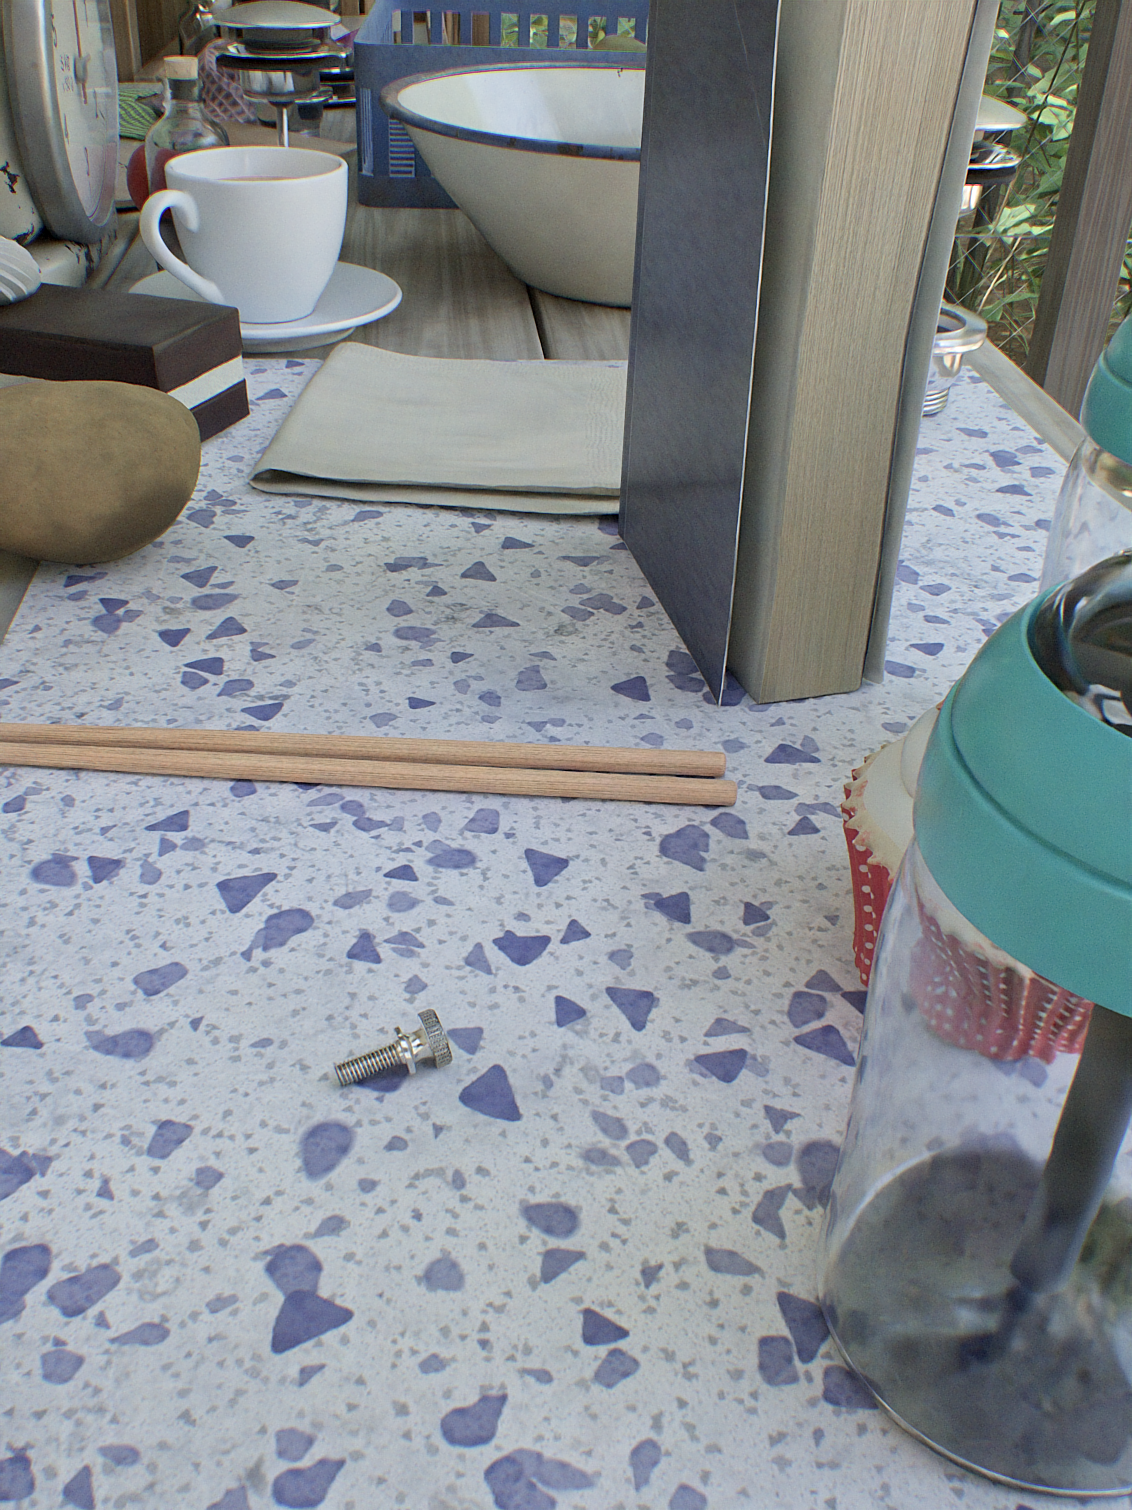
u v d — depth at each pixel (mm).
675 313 384
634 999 284
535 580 436
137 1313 220
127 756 338
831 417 340
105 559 423
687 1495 199
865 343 332
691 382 376
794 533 354
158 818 327
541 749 347
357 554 446
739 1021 280
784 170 322
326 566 438
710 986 288
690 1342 220
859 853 269
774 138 325
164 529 429
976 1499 200
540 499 479
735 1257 234
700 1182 246
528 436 524
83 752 339
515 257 682
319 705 371
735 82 320
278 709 369
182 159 613
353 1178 244
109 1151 246
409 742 347
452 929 300
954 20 297
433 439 518
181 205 578
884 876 264
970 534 478
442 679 385
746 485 367
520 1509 196
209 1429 204
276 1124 253
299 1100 258
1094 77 2135
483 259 752
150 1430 204
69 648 391
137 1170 243
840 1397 213
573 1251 233
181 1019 274
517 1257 232
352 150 910
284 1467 200
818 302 323
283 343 607
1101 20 2104
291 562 440
